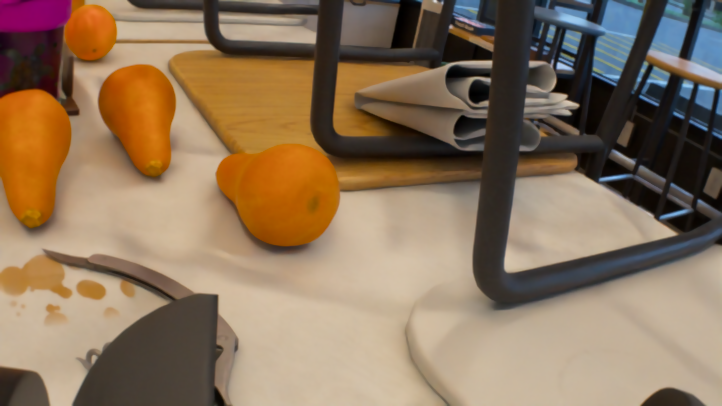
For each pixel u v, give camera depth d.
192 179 0.496
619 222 0.590
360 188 0.536
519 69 0.313
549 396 0.325
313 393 0.313
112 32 0.709
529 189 0.618
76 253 0.375
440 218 0.521
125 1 1.012
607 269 0.436
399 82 0.582
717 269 0.511
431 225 0.506
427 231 0.496
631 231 0.577
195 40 0.894
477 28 3.211
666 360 0.373
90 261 0.360
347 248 0.449
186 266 0.389
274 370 0.323
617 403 0.328
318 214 0.412
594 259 0.432
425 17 3.583
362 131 0.633
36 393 0.054
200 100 0.630
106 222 0.414
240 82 0.704
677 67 1.831
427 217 0.518
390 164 0.570
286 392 0.310
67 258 0.362
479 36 3.248
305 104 0.675
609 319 0.406
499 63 0.314
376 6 4.070
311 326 0.362
